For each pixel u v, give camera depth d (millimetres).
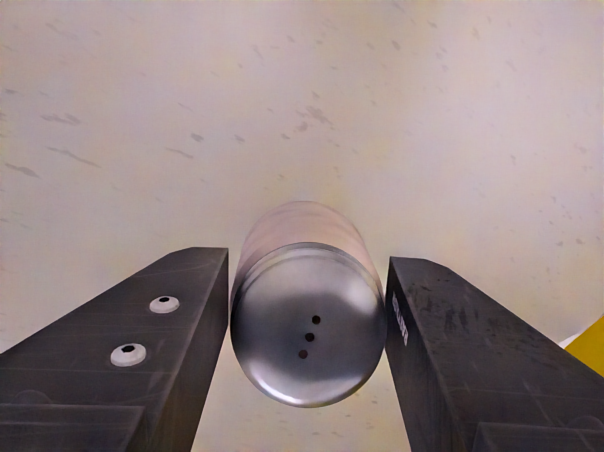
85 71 190
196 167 228
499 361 92
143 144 216
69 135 207
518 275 331
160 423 75
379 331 113
